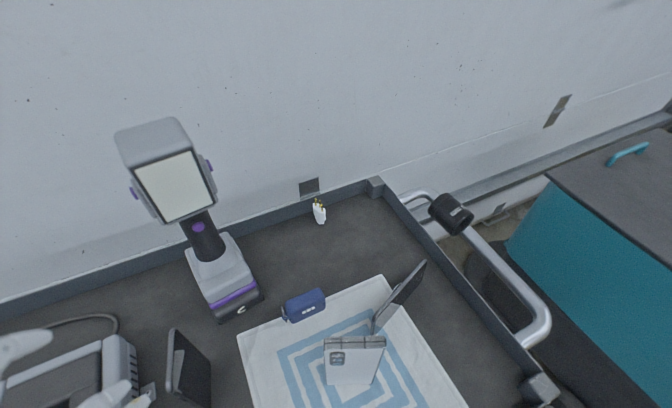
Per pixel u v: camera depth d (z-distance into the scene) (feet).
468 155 3.847
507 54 2.943
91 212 2.138
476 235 1.905
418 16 2.253
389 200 2.204
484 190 4.434
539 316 1.603
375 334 1.592
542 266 3.171
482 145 3.837
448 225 1.118
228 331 1.620
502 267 1.769
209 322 1.647
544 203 2.933
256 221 1.986
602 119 4.908
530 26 2.834
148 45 1.655
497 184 4.518
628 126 5.508
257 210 2.843
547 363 3.590
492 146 3.962
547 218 2.945
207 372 1.436
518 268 3.532
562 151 5.032
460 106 3.145
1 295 2.277
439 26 2.391
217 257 1.529
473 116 3.355
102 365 1.338
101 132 1.833
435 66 2.642
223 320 1.605
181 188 1.074
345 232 2.049
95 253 2.375
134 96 1.783
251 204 2.759
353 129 2.705
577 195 2.629
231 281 1.524
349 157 2.919
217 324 1.642
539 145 4.545
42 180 1.873
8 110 1.597
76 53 1.556
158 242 2.574
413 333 1.634
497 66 2.992
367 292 1.777
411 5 2.172
